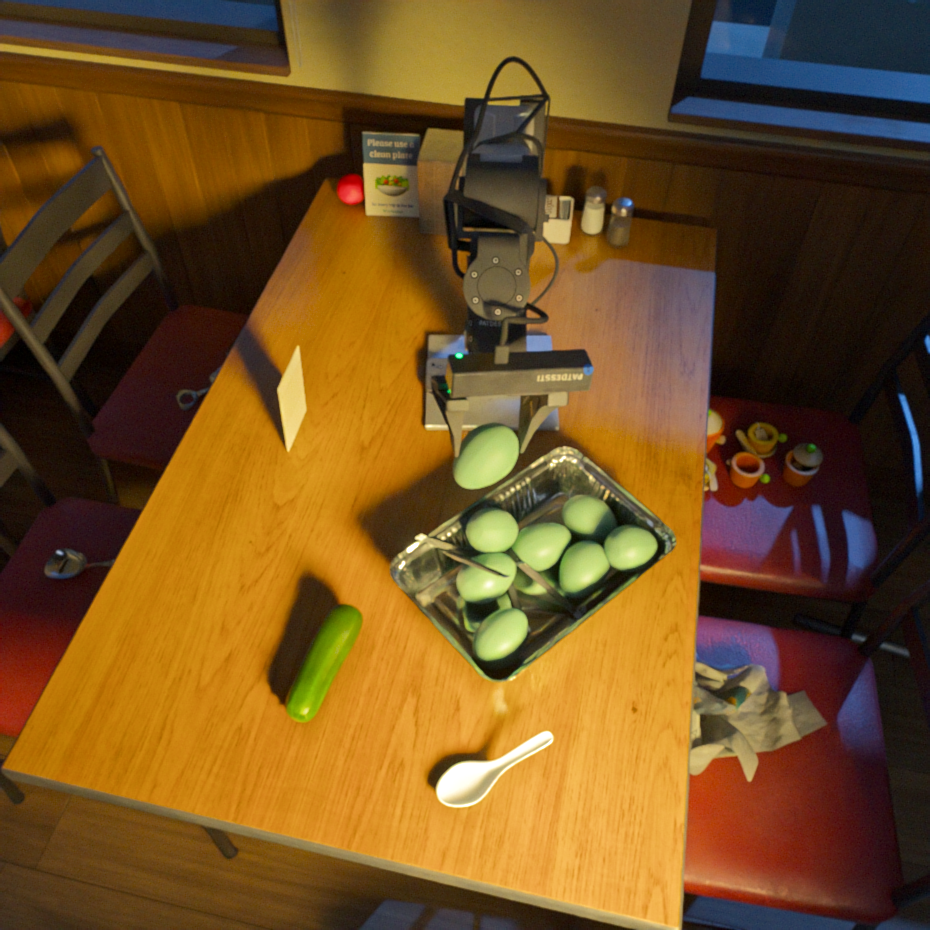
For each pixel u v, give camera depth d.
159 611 1.108
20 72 1.755
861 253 1.666
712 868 1.165
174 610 1.109
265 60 1.638
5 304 1.410
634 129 1.568
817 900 1.144
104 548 1.474
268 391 1.350
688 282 1.518
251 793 0.966
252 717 1.021
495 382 0.745
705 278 1.524
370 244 1.581
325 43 1.583
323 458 1.267
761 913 1.567
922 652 1.201
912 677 1.854
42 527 1.506
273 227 1.929
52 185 1.974
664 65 1.483
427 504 1.215
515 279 0.736
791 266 1.721
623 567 1.088
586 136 1.592
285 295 1.492
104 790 0.967
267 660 1.066
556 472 1.208
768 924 1.556
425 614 1.034
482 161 0.799
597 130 1.576
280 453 1.272
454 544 1.134
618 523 1.169
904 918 1.563
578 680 1.051
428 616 1.043
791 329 1.836
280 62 1.634
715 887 1.159
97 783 0.972
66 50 1.692
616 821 0.948
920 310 1.733
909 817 1.673
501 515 1.104
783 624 1.932
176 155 1.838
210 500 1.218
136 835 1.647
